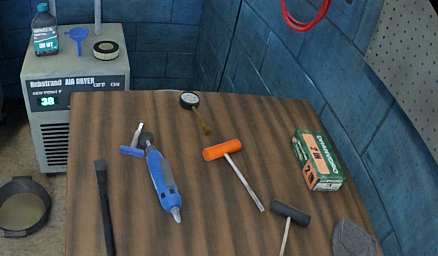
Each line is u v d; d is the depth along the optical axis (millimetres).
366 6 498
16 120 2062
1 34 1778
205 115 781
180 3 1675
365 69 571
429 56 336
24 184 1699
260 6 1038
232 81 1443
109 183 662
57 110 1408
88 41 1393
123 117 771
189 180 668
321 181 627
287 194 651
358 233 574
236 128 759
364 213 622
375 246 564
